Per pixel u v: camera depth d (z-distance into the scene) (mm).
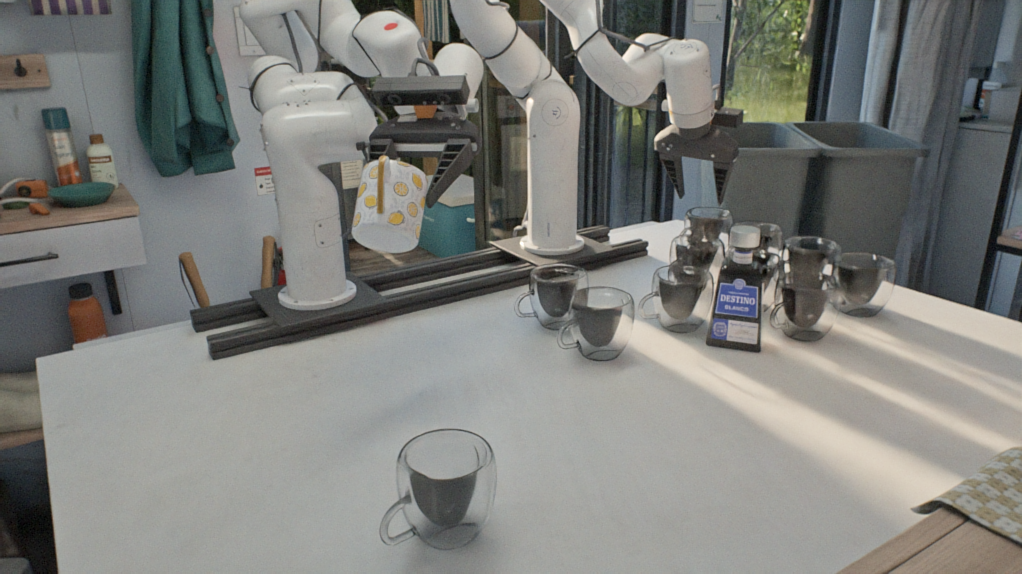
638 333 1166
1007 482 522
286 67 1245
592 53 1221
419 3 4441
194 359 1105
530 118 1358
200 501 785
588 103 2547
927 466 824
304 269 1174
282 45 1308
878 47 2776
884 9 2728
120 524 753
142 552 713
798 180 2065
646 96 1241
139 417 950
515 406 960
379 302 1208
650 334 1162
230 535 733
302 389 1012
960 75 2804
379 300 1217
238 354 1117
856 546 705
